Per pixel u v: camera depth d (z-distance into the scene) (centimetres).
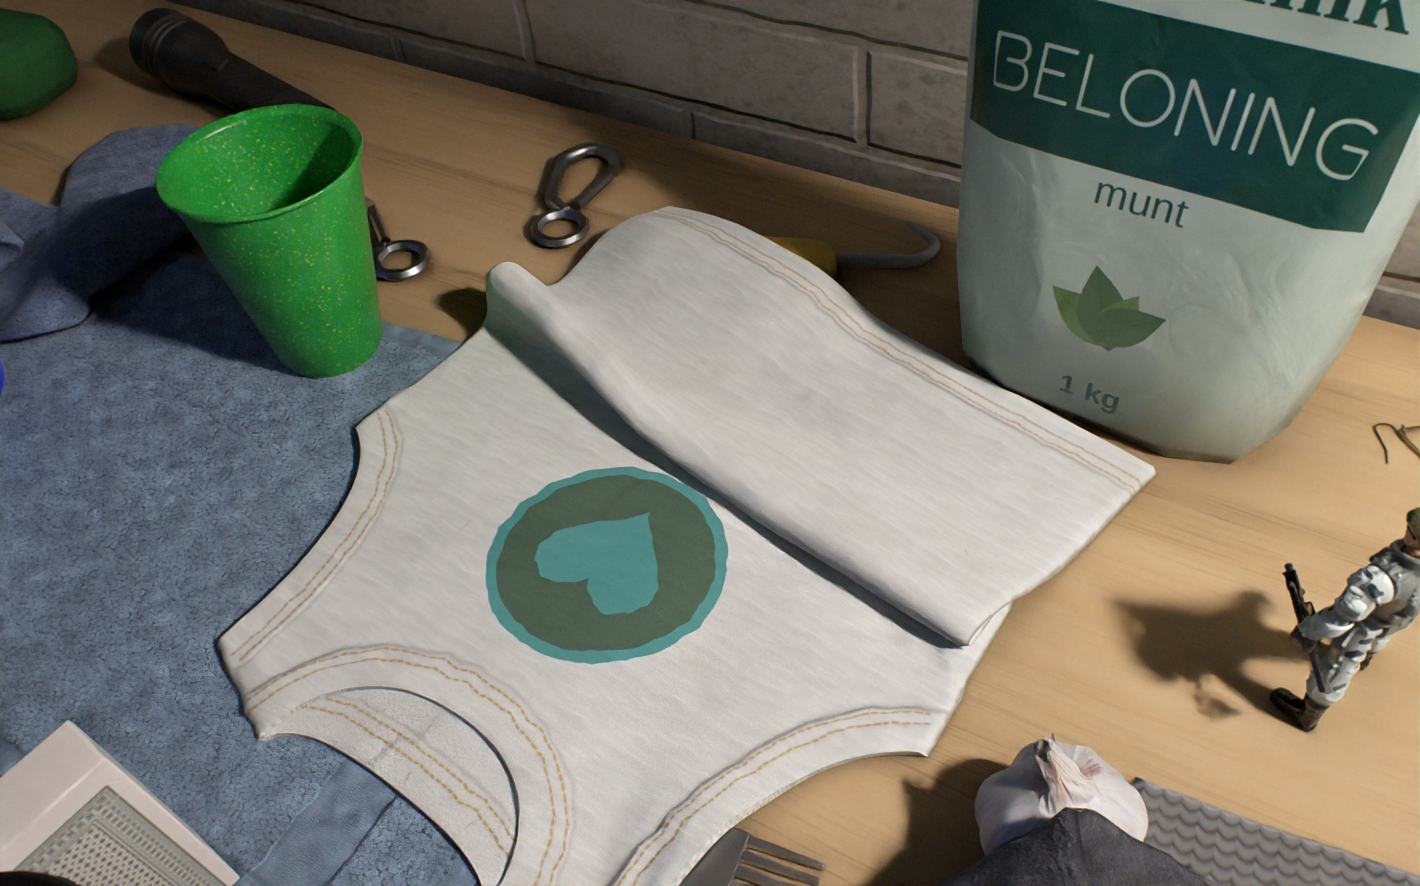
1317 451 49.4
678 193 65.1
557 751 41.0
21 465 52.9
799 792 40.3
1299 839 38.0
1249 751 40.3
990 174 46.8
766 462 48.0
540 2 69.5
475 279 60.9
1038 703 42.1
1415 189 39.8
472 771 40.9
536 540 47.5
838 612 44.8
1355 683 41.9
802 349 54.6
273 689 43.4
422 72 76.0
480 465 50.6
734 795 39.6
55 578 48.3
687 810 39.3
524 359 55.1
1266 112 39.9
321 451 52.4
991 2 43.6
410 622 45.1
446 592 46.0
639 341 56.0
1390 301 55.3
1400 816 38.5
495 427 52.1
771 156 68.3
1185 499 48.1
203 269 62.2
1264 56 39.2
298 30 82.2
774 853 38.6
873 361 54.2
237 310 59.6
